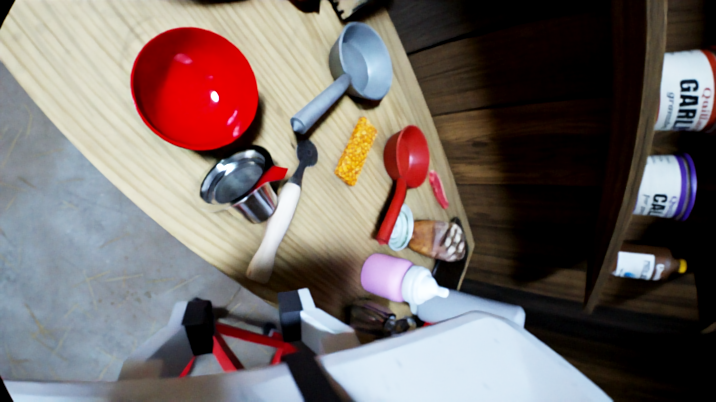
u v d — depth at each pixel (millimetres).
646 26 157
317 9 342
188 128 224
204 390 52
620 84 288
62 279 559
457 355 73
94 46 157
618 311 762
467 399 58
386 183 492
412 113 552
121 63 178
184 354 80
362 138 413
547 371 63
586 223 590
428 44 485
